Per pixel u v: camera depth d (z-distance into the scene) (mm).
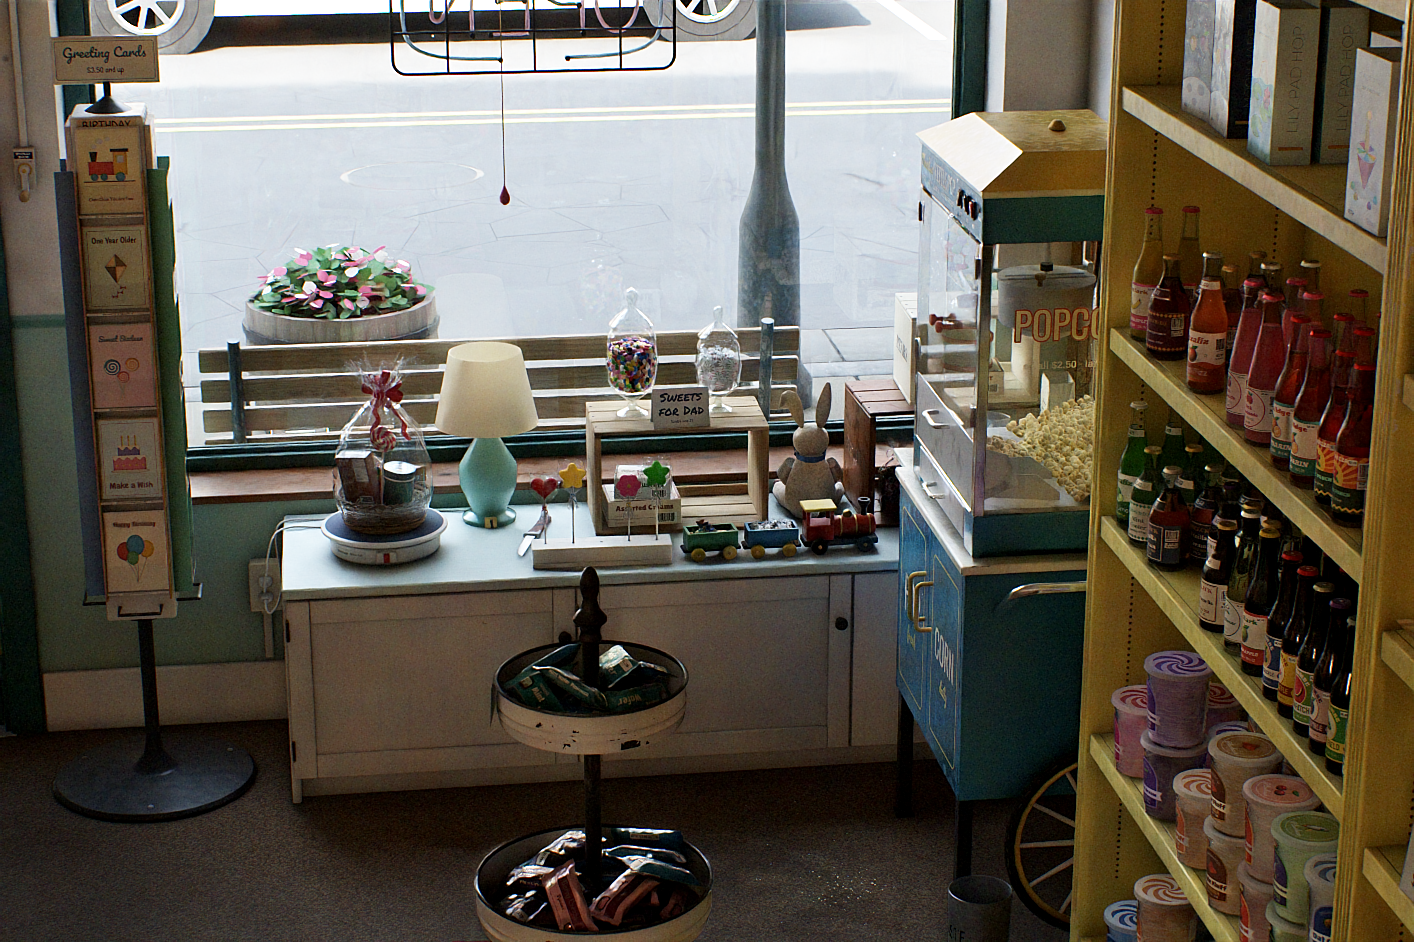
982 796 5261
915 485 5555
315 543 6037
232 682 6338
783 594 5930
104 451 5711
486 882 3460
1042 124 5224
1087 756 4988
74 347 5656
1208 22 4239
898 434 6594
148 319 5655
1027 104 6193
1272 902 4033
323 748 5895
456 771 6009
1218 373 4316
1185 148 4264
